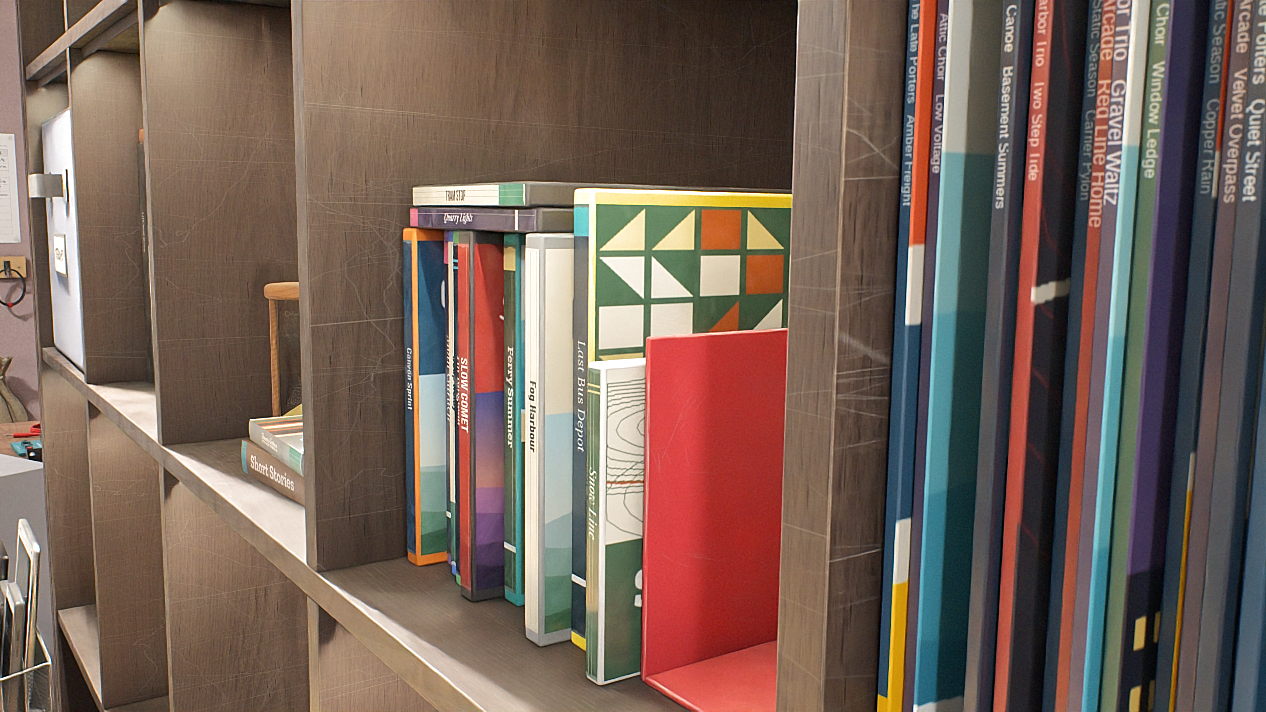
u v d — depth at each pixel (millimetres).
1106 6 203
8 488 1731
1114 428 207
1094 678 213
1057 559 231
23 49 1351
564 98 594
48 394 1412
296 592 904
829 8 234
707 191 486
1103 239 203
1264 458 185
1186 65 198
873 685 259
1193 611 197
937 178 238
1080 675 213
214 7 815
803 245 245
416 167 550
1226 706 194
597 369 403
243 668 886
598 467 407
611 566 414
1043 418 227
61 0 1369
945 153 236
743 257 472
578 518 448
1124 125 198
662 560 420
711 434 426
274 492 699
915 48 236
